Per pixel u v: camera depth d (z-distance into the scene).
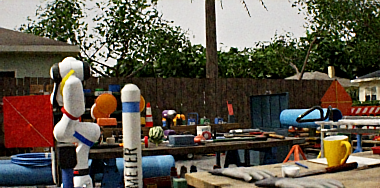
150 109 7.944
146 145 2.533
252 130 3.458
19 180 4.655
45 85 7.598
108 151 2.333
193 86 8.867
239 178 1.161
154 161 5.411
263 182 1.036
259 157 6.205
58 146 0.941
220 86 9.132
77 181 1.902
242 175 1.142
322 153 2.876
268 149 2.834
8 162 5.067
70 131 1.944
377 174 1.097
